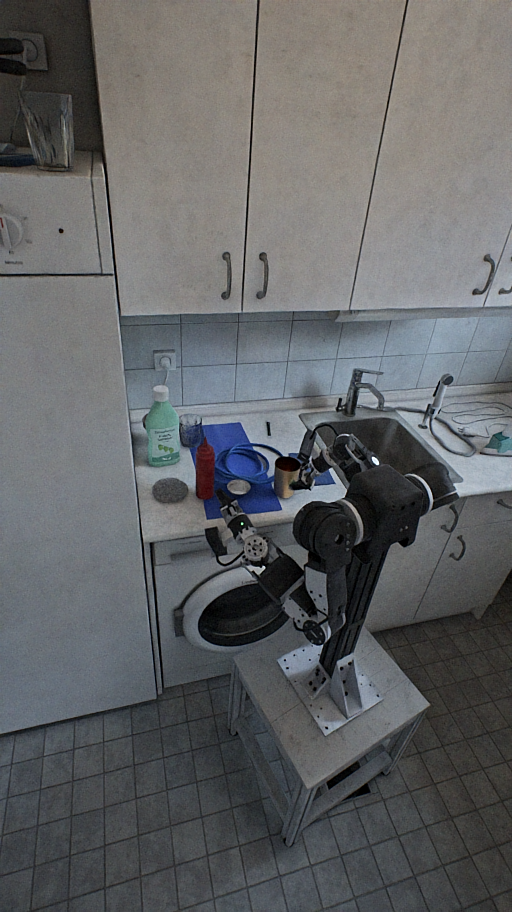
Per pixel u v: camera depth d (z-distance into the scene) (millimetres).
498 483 1562
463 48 1023
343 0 923
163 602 1513
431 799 1584
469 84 1067
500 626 2167
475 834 1512
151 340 1578
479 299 1410
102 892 1342
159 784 1568
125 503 1179
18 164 810
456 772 1658
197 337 1615
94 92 1174
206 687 1845
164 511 1346
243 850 1440
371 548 962
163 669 1736
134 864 1397
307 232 1164
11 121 1165
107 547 1249
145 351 1595
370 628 1928
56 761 1603
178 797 1541
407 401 1997
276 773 1617
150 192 1027
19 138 1187
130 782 1567
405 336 1834
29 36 1061
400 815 1541
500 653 2053
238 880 1383
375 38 972
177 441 1496
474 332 1910
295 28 929
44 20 1078
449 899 1379
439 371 1981
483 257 1332
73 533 1191
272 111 999
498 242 1317
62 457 1056
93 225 808
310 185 1103
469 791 1611
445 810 1561
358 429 1871
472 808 1571
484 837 1507
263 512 1369
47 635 1390
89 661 1516
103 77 897
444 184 1184
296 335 1709
